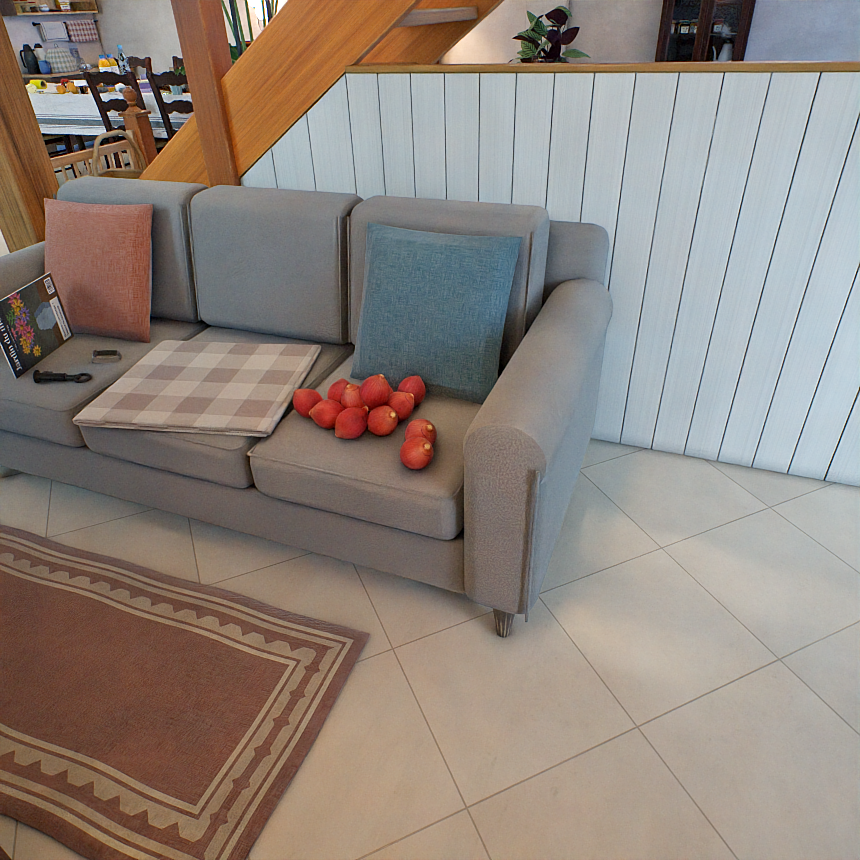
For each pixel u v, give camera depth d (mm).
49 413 1693
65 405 1692
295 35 1888
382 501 1386
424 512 1356
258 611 1634
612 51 5758
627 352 2022
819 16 5117
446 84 1804
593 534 1840
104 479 1799
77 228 1944
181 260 1981
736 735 1329
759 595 1634
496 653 1516
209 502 1669
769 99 1549
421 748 1329
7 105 2253
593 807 1221
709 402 2009
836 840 1160
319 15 1833
